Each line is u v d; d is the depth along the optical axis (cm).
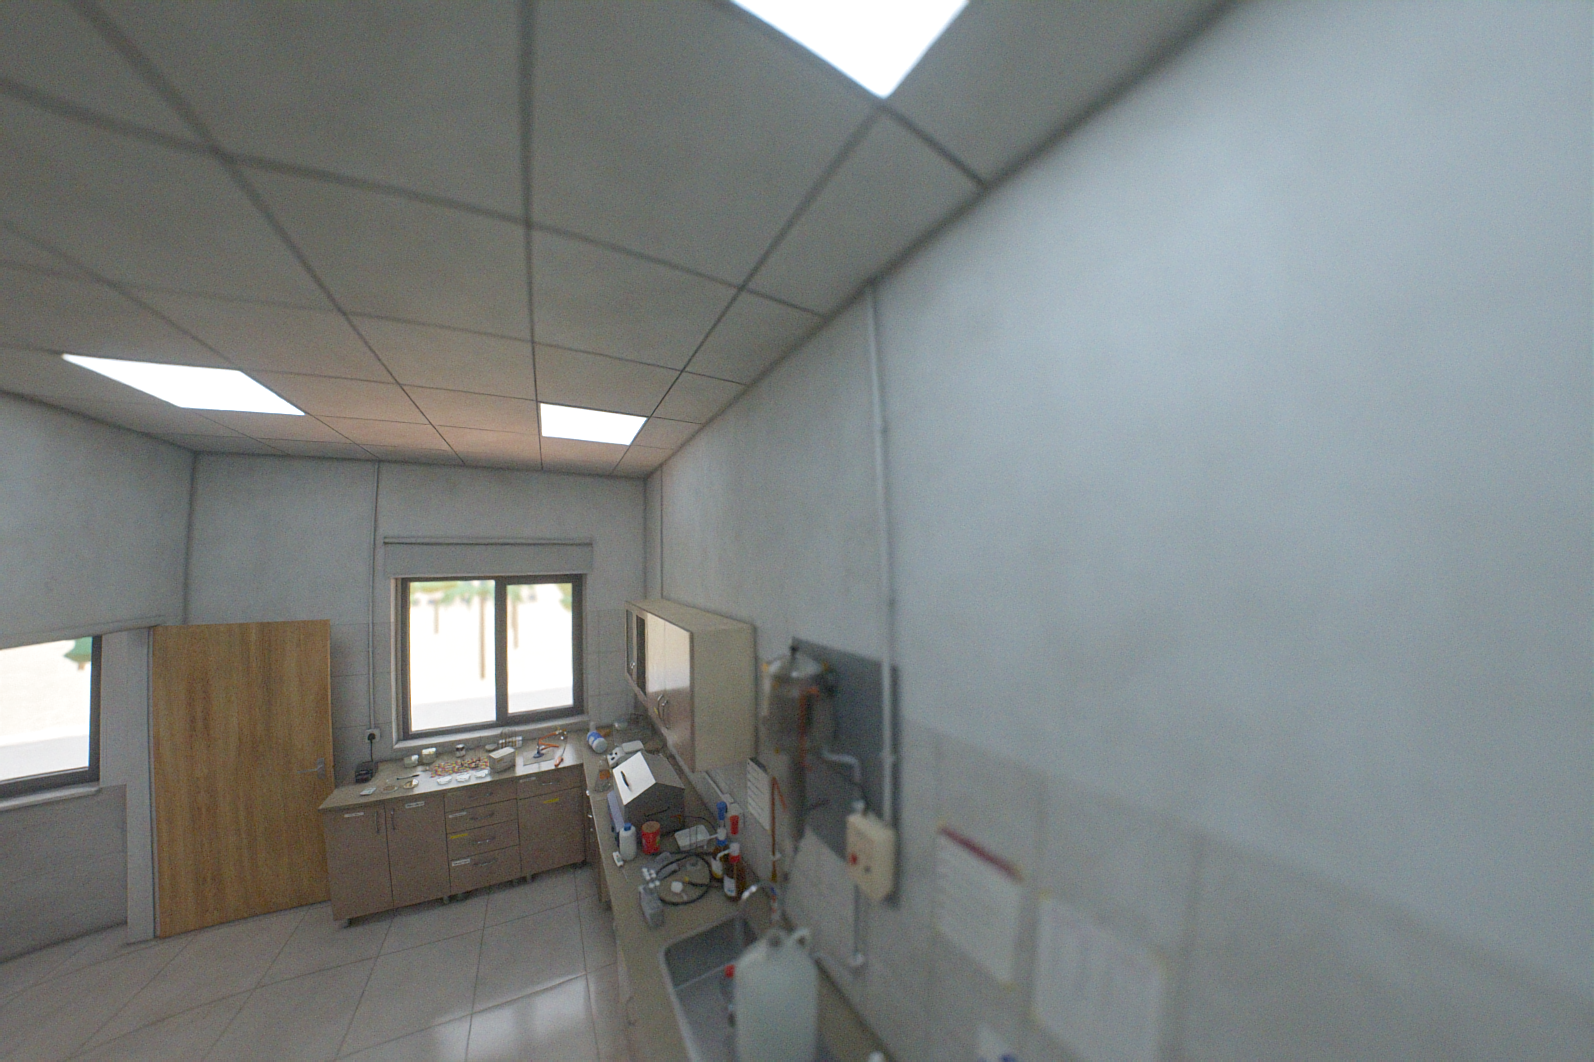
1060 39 49.7
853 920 116.5
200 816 204.0
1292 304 41.3
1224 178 45.7
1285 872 40.5
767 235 96.0
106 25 44.4
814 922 134.6
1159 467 56.7
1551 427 27.9
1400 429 34.0
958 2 46.4
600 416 218.6
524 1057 154.9
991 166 74.3
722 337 143.9
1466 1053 30.9
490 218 86.1
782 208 87.7
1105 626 63.4
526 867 264.7
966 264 86.5
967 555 88.0
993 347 81.7
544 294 115.5
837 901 123.9
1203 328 50.4
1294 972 38.7
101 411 159.3
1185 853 50.5
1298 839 39.9
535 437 252.1
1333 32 36.3
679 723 177.0
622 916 152.8
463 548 310.1
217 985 169.1
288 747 231.0
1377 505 35.7
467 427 227.3
